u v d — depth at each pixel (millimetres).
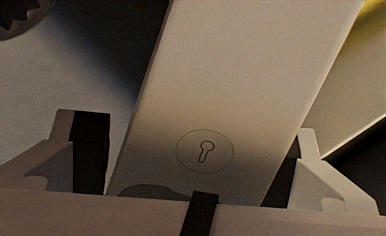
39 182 181
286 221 166
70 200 166
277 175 205
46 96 286
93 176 205
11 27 197
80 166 203
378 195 425
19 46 261
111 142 327
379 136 444
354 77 327
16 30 199
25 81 275
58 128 203
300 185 202
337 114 323
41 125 297
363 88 323
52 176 195
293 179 205
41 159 190
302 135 211
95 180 206
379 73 323
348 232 165
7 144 297
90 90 295
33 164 187
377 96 320
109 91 301
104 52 283
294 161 202
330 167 199
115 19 273
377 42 329
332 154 434
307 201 201
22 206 162
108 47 282
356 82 326
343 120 321
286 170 204
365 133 433
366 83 324
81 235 157
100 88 297
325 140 320
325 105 327
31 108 287
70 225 159
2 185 179
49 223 159
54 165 194
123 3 268
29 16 197
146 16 279
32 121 293
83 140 200
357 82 325
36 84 279
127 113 317
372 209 184
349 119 320
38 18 199
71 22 264
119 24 275
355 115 320
